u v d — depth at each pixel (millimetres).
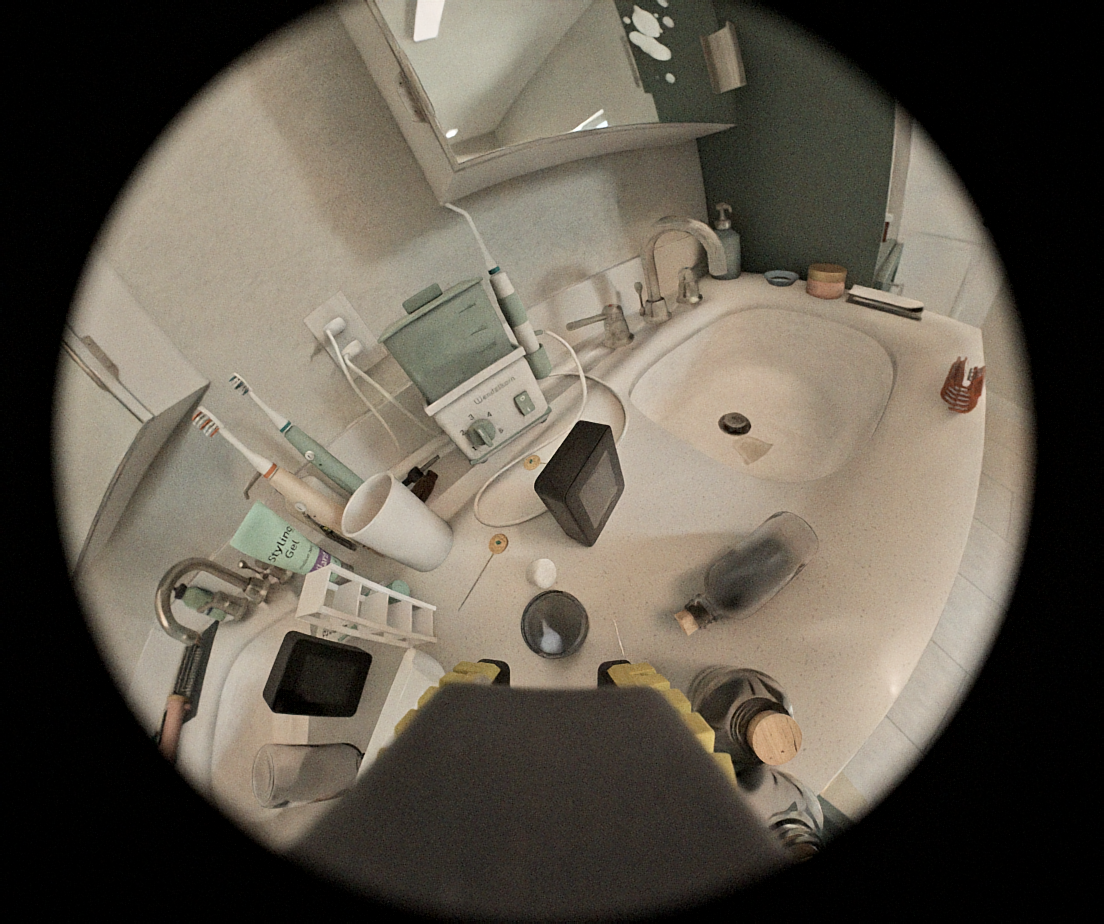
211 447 257
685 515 192
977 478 76
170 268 136
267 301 229
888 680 59
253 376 259
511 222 324
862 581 101
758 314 401
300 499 198
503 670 80
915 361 159
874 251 218
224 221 152
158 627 255
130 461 130
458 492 312
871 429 195
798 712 77
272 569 302
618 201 365
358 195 221
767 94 180
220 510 298
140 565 219
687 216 253
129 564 202
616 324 382
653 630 146
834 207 232
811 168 219
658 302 396
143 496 203
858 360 274
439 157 179
